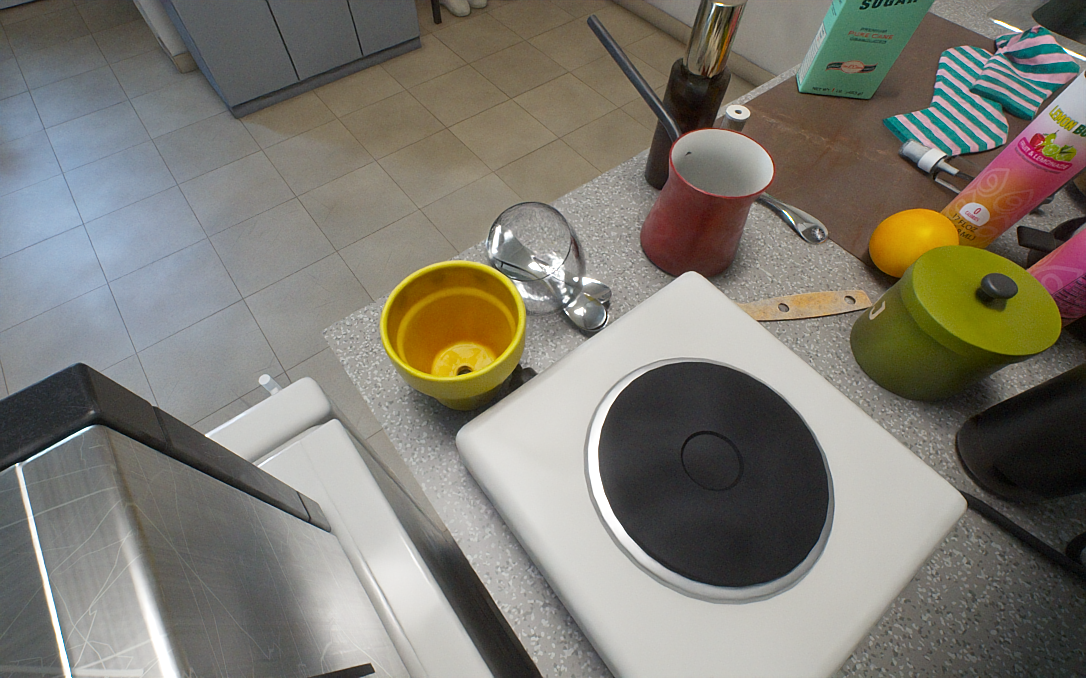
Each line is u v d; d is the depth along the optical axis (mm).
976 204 458
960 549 355
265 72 1955
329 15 1954
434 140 1964
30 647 138
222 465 256
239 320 1522
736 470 312
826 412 343
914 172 559
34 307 1545
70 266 1629
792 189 544
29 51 2280
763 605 282
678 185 413
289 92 2083
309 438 448
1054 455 321
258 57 1903
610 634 275
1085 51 684
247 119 2028
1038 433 327
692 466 313
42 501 158
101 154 1915
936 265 377
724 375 344
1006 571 348
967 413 409
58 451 166
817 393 351
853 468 323
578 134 1985
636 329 378
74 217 1743
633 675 266
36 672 135
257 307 1547
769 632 275
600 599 284
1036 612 335
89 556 150
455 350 428
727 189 476
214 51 1802
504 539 358
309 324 1515
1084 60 676
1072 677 316
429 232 1711
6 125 2004
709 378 343
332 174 1860
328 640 245
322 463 437
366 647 293
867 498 313
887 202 534
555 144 1953
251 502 262
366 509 417
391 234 1706
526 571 347
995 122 594
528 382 359
